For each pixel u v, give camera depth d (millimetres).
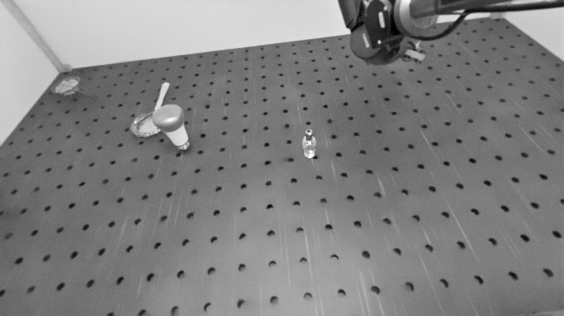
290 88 738
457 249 431
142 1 779
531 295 383
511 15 845
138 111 735
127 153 636
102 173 603
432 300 390
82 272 463
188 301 418
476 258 420
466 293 391
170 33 854
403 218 472
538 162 519
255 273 436
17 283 461
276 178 551
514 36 800
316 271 429
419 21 320
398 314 383
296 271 432
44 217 542
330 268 430
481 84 678
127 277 451
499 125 587
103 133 690
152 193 556
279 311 398
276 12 828
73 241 502
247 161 587
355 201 502
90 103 779
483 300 384
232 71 818
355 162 559
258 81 773
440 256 427
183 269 451
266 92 737
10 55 748
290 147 602
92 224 522
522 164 520
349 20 429
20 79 769
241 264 449
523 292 386
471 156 542
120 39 857
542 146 542
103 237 502
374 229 465
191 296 423
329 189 523
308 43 890
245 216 503
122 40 859
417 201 491
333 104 680
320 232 470
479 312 375
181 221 508
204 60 874
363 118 639
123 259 471
